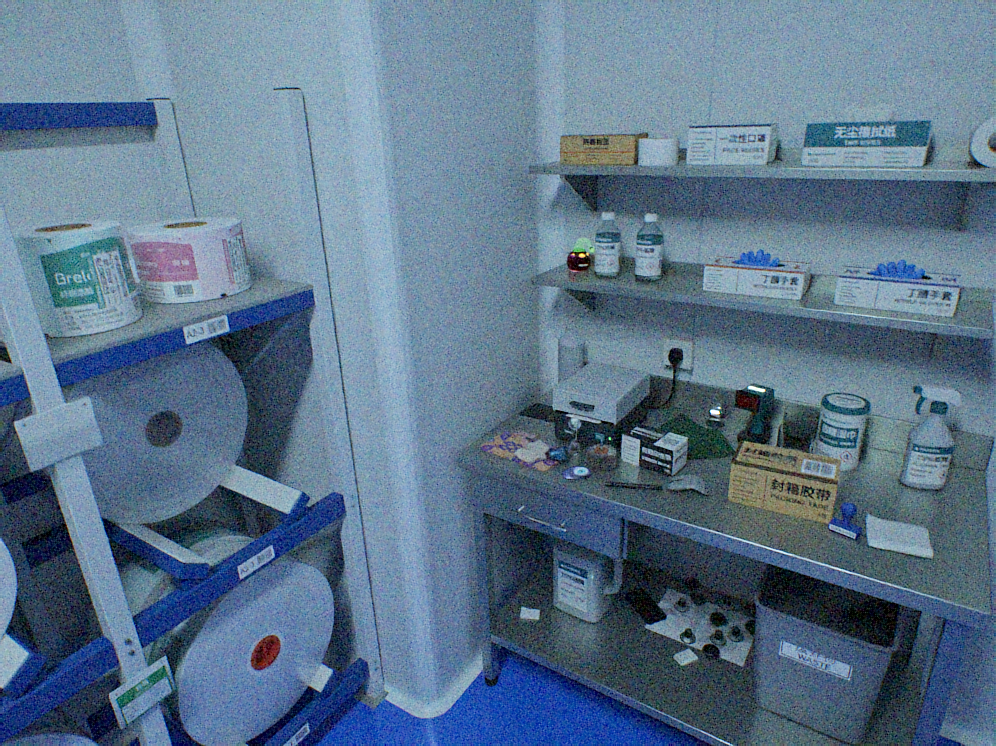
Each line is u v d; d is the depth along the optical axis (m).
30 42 1.485
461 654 2.112
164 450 1.631
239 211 1.731
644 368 2.066
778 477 1.456
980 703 1.833
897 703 1.740
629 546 1.632
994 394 1.571
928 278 1.517
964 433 1.616
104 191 1.670
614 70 1.812
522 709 2.025
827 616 1.804
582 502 1.606
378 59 1.376
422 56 1.484
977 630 1.772
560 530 1.633
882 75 1.486
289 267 1.694
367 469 1.795
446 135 1.601
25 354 1.090
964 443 1.623
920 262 1.565
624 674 1.862
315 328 1.627
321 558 2.080
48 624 1.688
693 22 1.664
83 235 1.201
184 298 1.441
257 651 1.694
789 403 1.830
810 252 1.691
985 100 1.403
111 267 1.254
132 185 1.725
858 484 1.583
